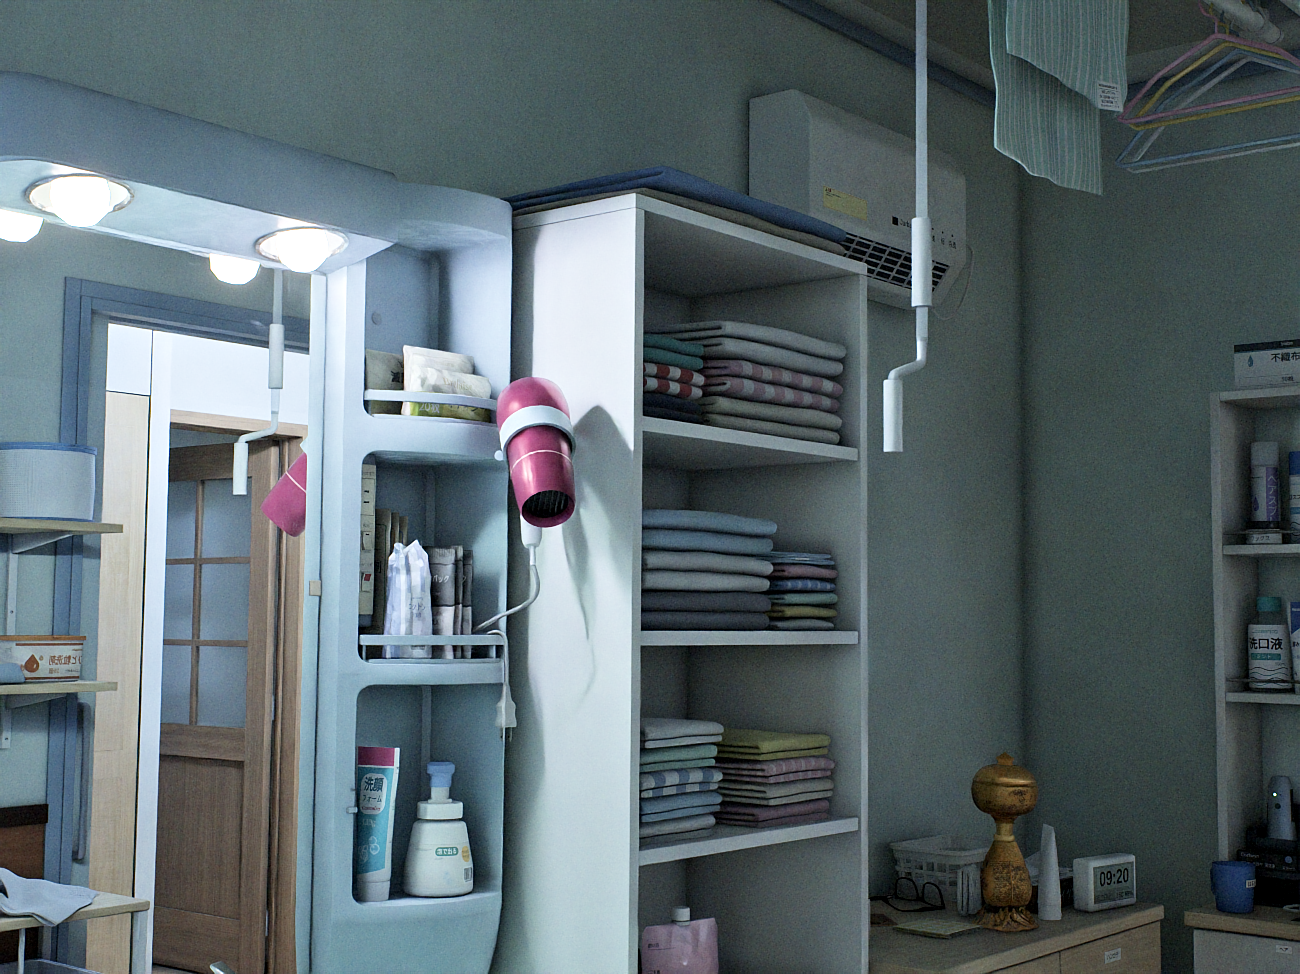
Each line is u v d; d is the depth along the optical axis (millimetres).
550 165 2597
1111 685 3574
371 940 2094
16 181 1763
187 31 2099
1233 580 3290
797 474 2675
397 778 2141
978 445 3590
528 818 2260
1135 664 3544
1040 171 2381
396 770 2143
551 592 2261
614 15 2730
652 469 2742
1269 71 3445
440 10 2433
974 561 3555
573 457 2252
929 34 3326
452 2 2452
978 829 3517
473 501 2302
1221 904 3101
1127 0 2497
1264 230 3432
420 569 2173
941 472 3466
